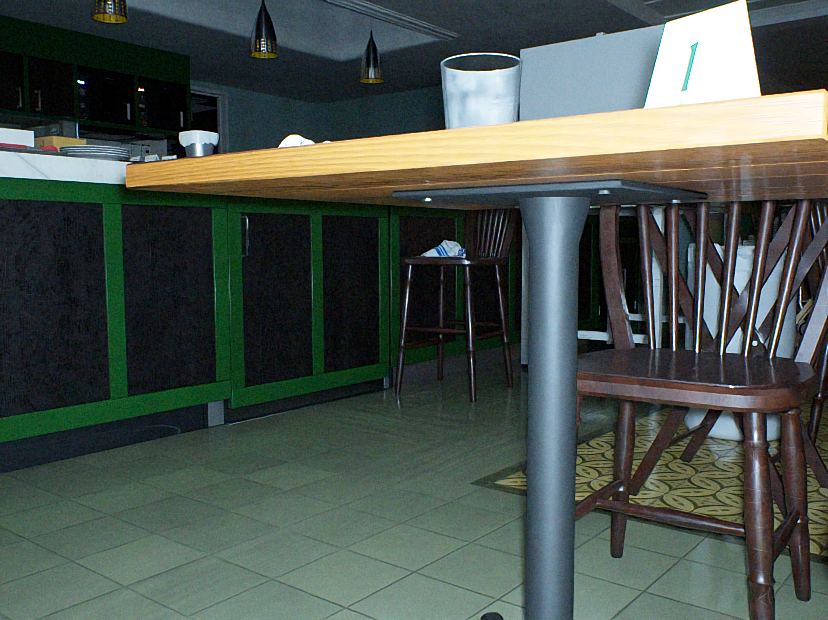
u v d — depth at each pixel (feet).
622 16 16.784
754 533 3.840
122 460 7.942
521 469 7.587
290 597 4.850
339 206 10.718
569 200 2.973
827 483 6.971
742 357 4.768
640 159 1.898
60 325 7.769
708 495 6.789
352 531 5.962
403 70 21.947
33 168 7.379
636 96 12.131
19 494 6.868
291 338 10.188
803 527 4.702
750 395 3.740
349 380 11.056
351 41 20.559
